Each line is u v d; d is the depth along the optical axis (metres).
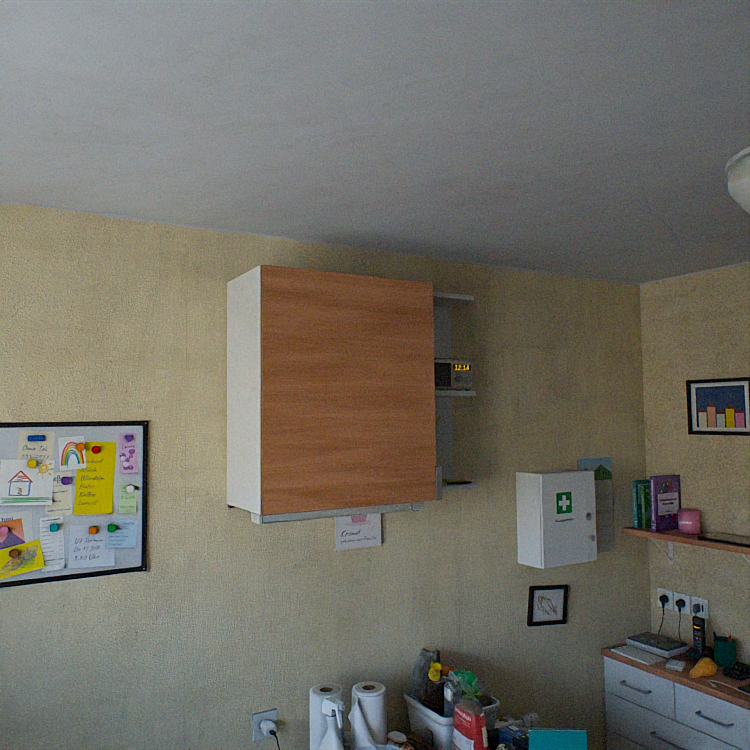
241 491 2.091
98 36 1.117
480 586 2.713
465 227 2.279
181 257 2.188
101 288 2.060
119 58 1.186
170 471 2.131
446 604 2.626
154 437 2.113
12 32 1.103
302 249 2.405
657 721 2.761
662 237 2.436
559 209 2.089
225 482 2.217
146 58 1.187
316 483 2.027
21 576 1.902
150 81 1.268
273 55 1.181
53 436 1.963
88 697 1.977
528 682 2.808
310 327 2.047
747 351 2.834
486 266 2.824
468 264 2.777
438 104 1.374
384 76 1.259
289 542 2.317
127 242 2.106
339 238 2.403
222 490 2.211
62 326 1.999
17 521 1.904
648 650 2.947
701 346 3.014
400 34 1.120
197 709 2.130
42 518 1.936
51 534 1.945
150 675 2.066
